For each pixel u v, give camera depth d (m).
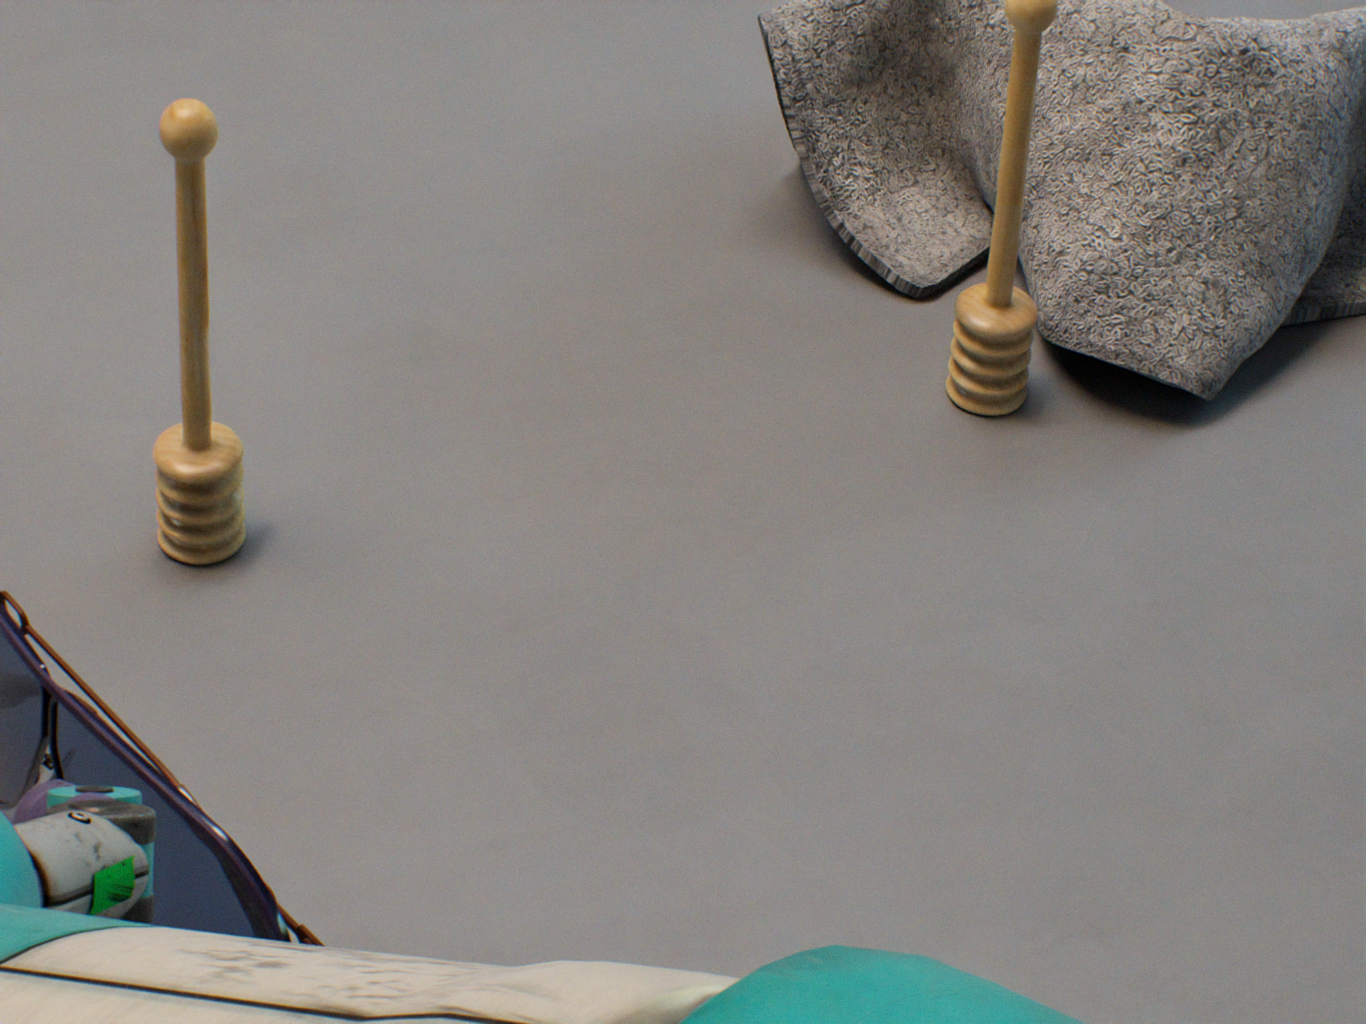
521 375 0.785
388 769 0.675
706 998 0.196
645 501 0.750
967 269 0.830
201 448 0.711
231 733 0.681
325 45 0.900
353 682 0.695
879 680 0.705
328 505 0.742
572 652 0.707
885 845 0.666
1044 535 0.748
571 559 0.732
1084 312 0.783
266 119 0.868
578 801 0.671
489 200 0.844
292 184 0.844
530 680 0.699
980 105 0.820
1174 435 0.781
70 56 0.888
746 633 0.715
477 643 0.707
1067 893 0.658
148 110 0.868
